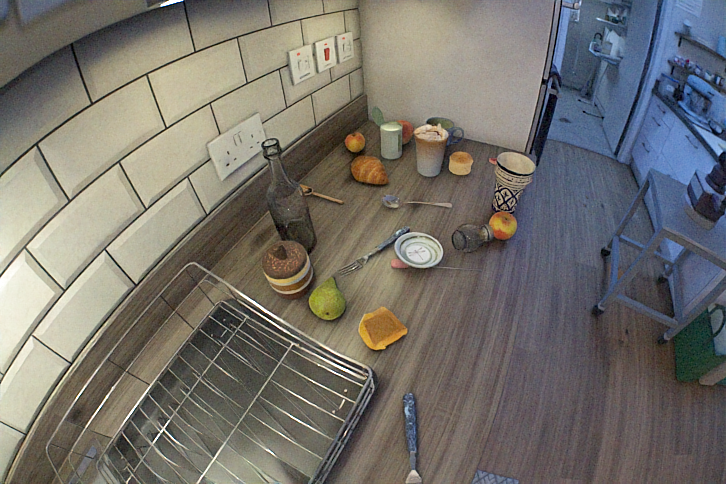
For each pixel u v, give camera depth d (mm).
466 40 733
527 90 748
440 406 377
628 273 1087
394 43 830
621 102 2486
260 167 657
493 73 763
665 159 1658
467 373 412
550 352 1238
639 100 2048
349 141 860
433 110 932
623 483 658
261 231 660
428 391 396
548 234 1823
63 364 269
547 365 1191
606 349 1189
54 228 257
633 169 2370
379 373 422
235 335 464
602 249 1626
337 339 467
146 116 364
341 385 405
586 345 1230
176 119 422
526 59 691
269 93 603
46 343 243
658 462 657
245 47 496
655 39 1626
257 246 626
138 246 408
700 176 832
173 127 422
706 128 1232
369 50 880
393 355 443
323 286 488
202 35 399
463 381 403
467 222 657
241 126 552
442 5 690
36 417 191
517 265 560
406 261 544
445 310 499
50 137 226
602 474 732
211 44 428
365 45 872
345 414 371
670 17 1354
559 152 2614
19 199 196
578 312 1378
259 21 497
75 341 296
